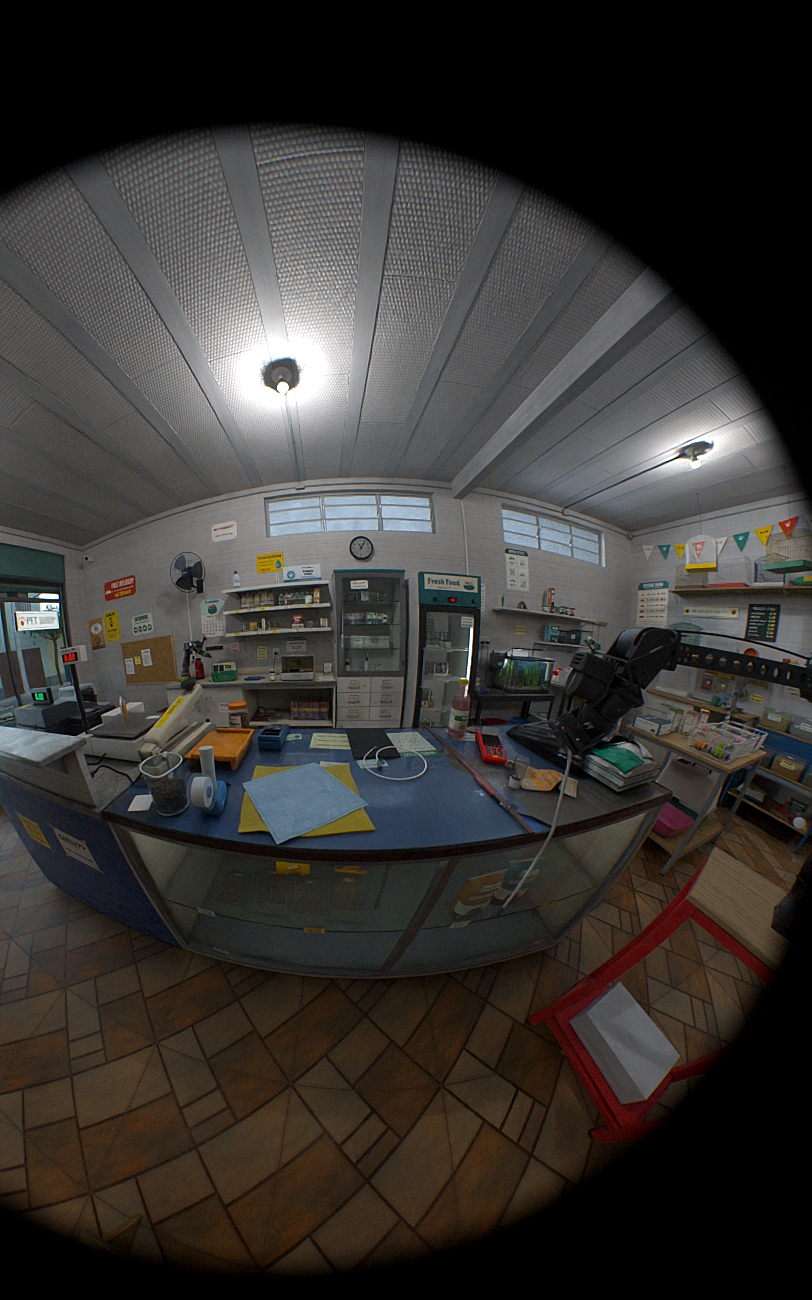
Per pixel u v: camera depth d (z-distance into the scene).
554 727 0.315
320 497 2.018
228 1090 0.267
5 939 0.551
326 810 0.488
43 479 1.134
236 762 0.693
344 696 2.151
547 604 1.738
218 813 0.488
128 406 0.815
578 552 1.476
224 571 2.362
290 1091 0.268
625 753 0.297
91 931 0.758
